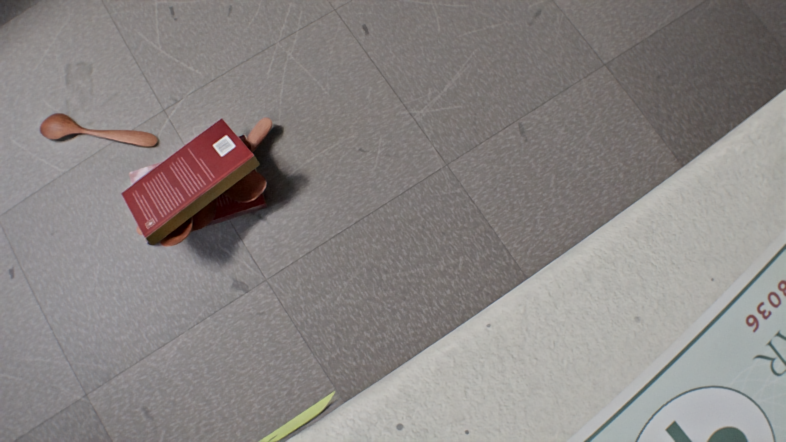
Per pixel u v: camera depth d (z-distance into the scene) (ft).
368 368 2.902
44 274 2.947
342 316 2.954
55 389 2.821
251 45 3.259
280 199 3.074
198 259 2.993
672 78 3.297
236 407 2.840
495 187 3.122
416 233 3.056
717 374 0.552
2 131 3.111
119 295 2.939
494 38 3.312
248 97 3.191
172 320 2.921
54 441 2.764
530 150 3.173
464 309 2.979
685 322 0.565
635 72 3.297
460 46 3.294
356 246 3.033
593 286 0.570
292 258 3.009
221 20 3.289
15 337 2.869
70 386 2.828
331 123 3.172
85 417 2.798
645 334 0.561
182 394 2.844
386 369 2.904
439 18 3.329
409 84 3.234
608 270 0.574
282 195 3.079
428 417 0.539
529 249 3.056
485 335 0.559
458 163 3.144
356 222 3.060
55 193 3.043
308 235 3.037
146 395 2.835
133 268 2.971
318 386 2.876
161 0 3.310
